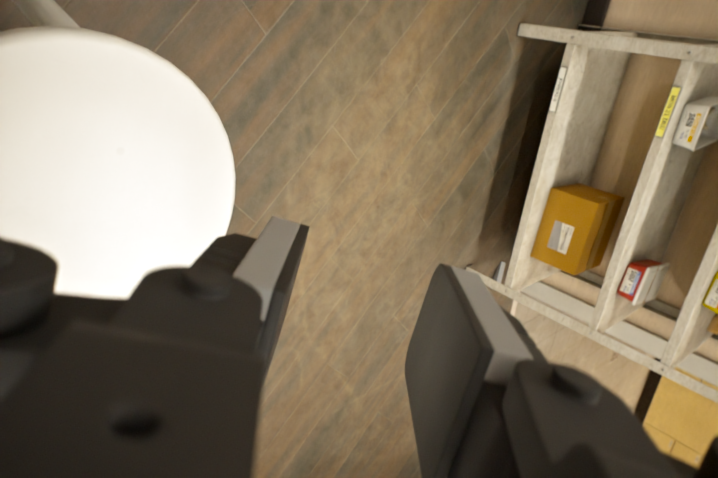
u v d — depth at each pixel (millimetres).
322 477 2071
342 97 1446
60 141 501
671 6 1896
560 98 1792
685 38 1880
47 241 526
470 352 71
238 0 1162
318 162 1474
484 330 73
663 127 1598
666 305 2094
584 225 1921
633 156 2069
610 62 1919
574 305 2344
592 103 1948
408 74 1579
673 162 1735
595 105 1969
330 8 1321
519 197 2283
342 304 1769
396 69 1540
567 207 1953
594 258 2043
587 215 1909
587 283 2254
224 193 631
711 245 1582
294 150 1405
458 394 72
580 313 2333
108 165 536
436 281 100
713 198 1922
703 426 4781
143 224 582
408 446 2451
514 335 75
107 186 543
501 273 2402
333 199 1564
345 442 2089
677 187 1854
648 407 5140
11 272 51
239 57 1210
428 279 2055
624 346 1814
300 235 91
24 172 491
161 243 604
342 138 1500
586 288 2305
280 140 1364
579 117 1925
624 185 2112
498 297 2501
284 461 1874
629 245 1766
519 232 1998
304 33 1298
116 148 535
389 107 1577
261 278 69
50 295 53
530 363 64
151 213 584
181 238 617
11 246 52
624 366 4411
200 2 1112
